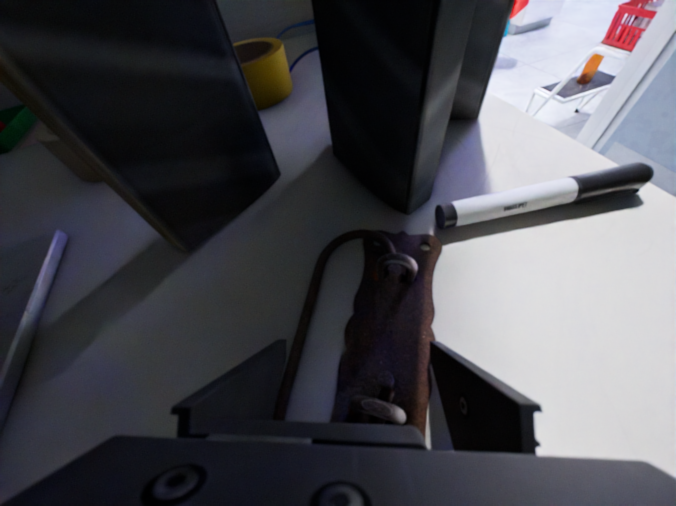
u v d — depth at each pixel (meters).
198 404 0.061
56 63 0.114
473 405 0.082
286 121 0.306
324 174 0.238
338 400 0.129
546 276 0.152
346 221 0.200
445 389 0.108
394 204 0.197
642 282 0.142
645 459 0.103
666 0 0.794
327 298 0.164
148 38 0.132
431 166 0.172
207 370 0.149
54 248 0.219
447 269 0.164
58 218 0.259
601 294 0.142
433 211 0.193
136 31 0.128
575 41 2.077
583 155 0.204
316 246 0.190
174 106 0.153
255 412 0.094
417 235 0.180
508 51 2.146
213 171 0.189
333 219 0.203
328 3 0.152
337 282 0.170
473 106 0.246
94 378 0.156
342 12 0.144
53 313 0.189
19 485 0.129
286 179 0.241
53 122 0.129
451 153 0.229
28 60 0.108
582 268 0.152
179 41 0.143
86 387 0.153
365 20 0.132
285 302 0.167
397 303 0.153
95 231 0.238
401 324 0.146
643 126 0.899
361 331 0.147
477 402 0.080
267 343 0.153
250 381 0.090
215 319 0.167
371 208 0.204
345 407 0.126
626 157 0.970
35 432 0.143
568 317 0.137
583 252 0.157
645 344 0.125
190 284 0.187
